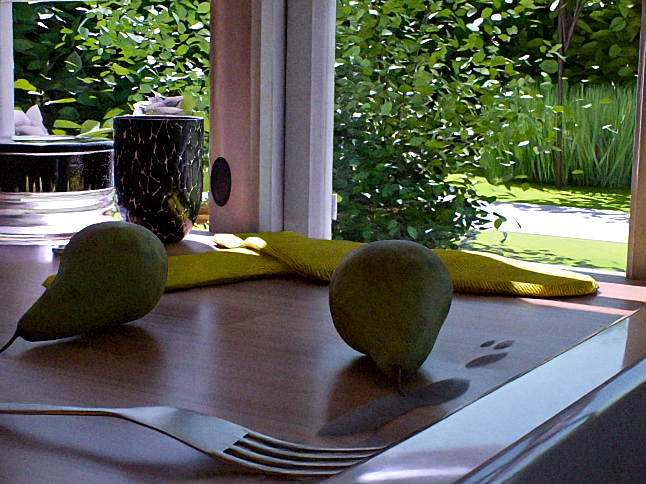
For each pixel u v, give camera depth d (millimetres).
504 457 382
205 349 578
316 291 736
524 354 581
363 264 552
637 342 547
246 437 431
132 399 489
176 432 414
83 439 435
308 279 768
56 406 445
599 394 460
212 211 1002
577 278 753
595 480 444
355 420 464
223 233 985
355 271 553
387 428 456
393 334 522
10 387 503
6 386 505
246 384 516
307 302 700
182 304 687
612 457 461
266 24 964
